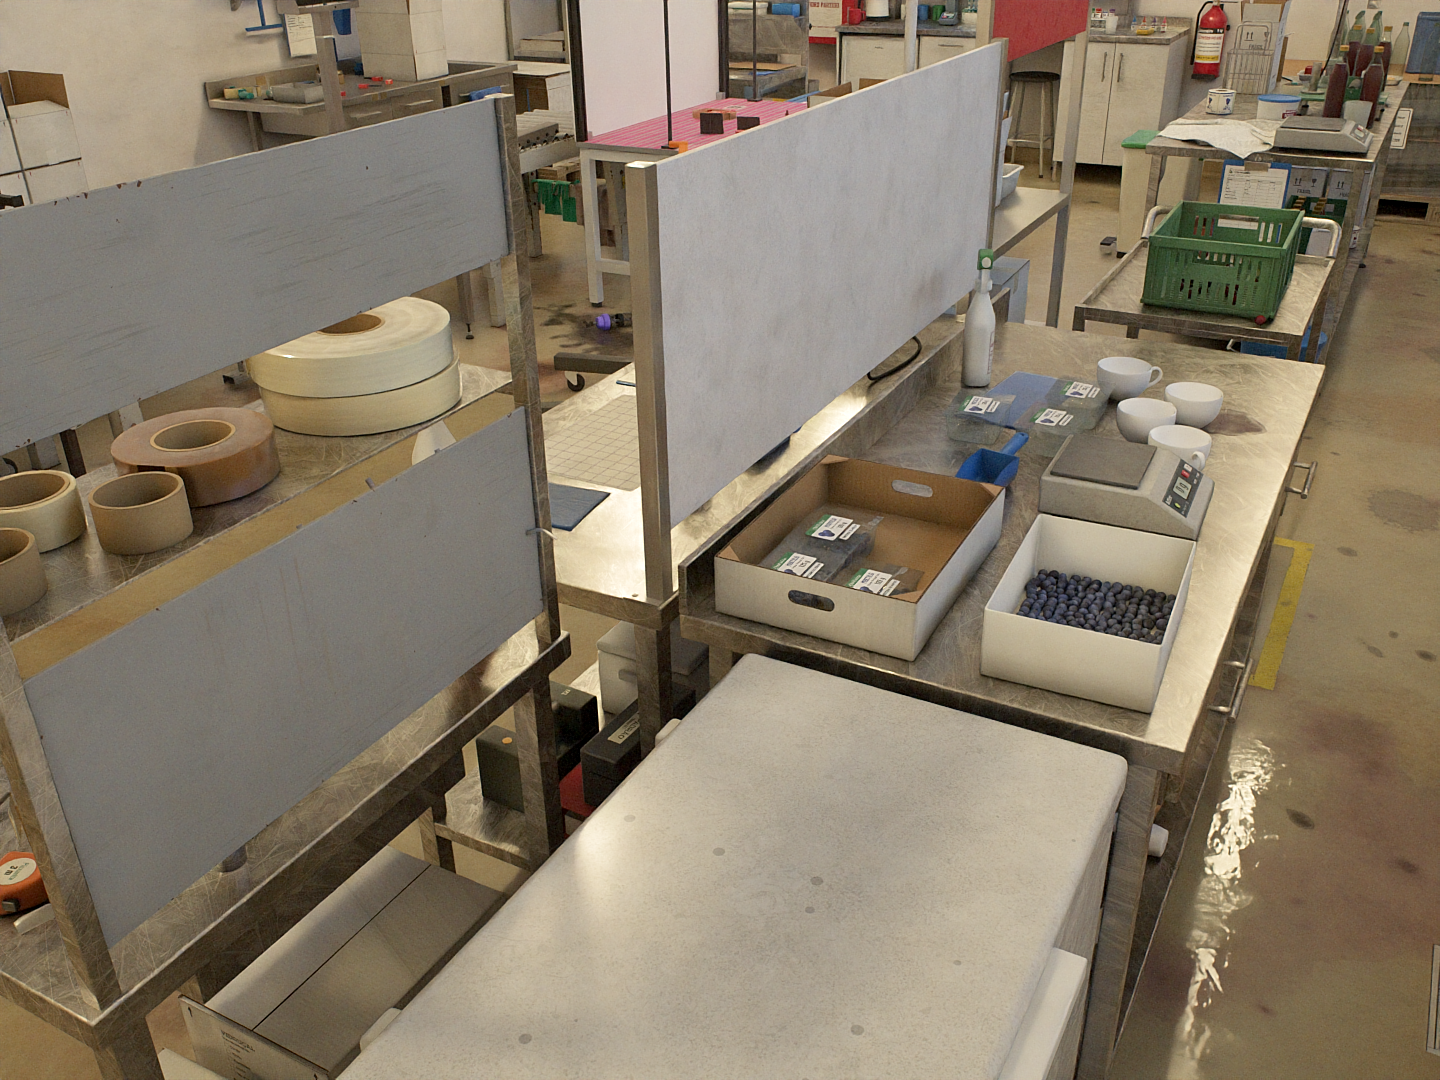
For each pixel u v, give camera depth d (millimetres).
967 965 1239
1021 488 2169
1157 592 1829
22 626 1082
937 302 2666
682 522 2079
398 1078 1134
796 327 2069
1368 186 6014
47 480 1251
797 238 2003
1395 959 2348
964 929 1281
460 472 1512
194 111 6684
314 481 1334
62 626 3500
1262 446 2307
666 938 1278
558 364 4972
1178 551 1789
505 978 1235
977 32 2790
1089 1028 1807
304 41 7147
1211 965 2343
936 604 1742
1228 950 2375
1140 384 2478
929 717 1604
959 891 1329
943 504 2027
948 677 1665
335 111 5364
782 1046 1157
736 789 1484
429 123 1346
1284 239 3208
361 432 1440
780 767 1519
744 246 1851
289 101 6591
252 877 1353
